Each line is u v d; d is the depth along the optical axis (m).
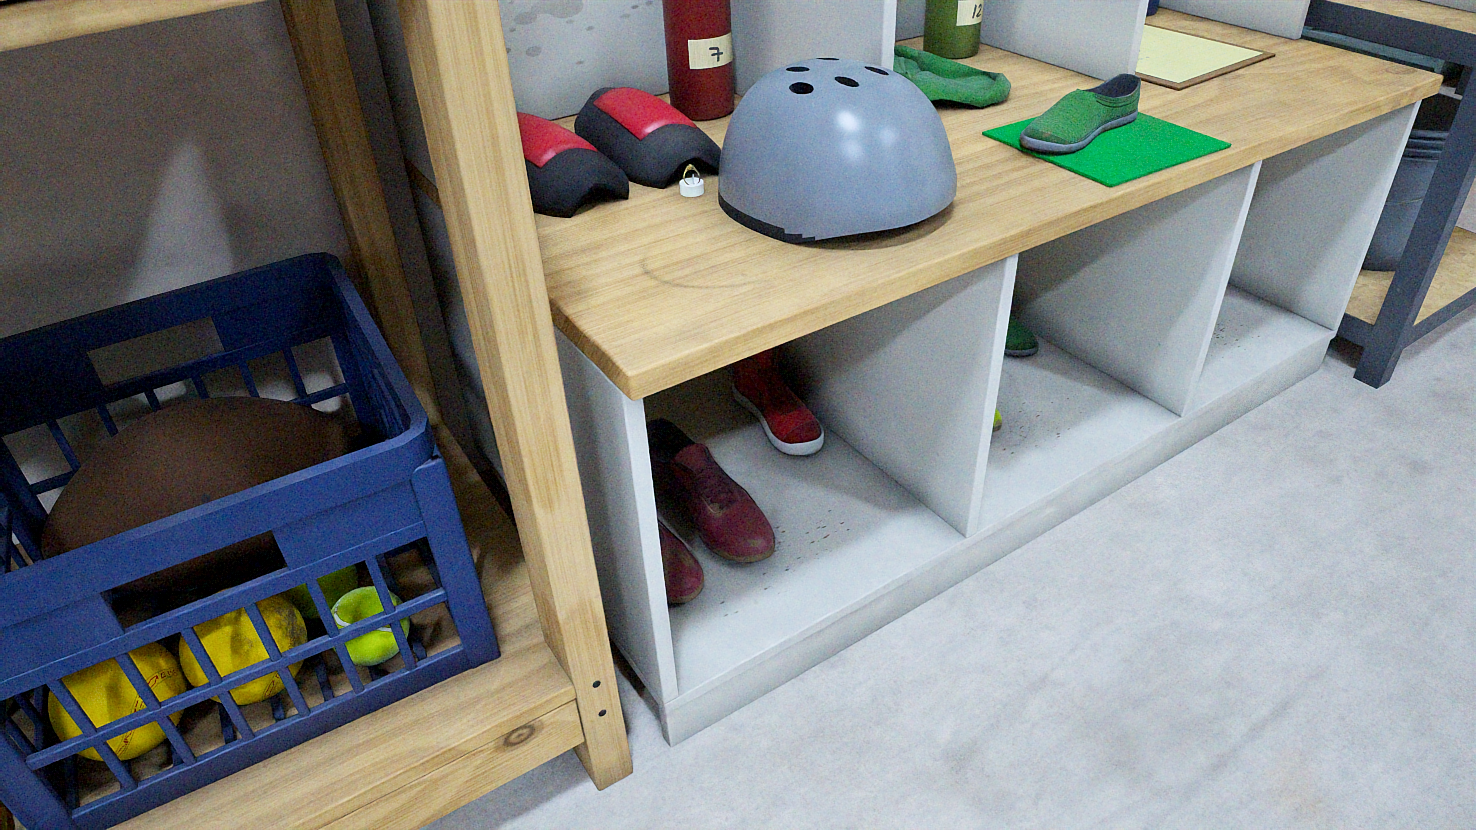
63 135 0.807
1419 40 1.151
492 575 0.893
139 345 0.930
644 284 0.738
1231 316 1.391
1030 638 1.015
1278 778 0.868
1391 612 1.023
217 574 0.821
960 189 0.867
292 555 0.657
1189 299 1.124
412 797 0.746
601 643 0.779
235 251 0.939
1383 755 0.881
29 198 0.815
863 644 1.017
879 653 1.006
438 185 0.574
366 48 0.916
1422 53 1.154
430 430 0.688
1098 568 1.094
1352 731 0.904
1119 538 1.133
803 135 0.748
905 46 1.170
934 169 0.767
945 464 1.017
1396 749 0.885
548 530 0.685
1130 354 1.230
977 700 0.954
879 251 0.771
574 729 0.818
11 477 0.848
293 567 0.663
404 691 0.776
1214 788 0.863
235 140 0.890
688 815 0.862
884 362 1.045
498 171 0.531
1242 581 1.069
